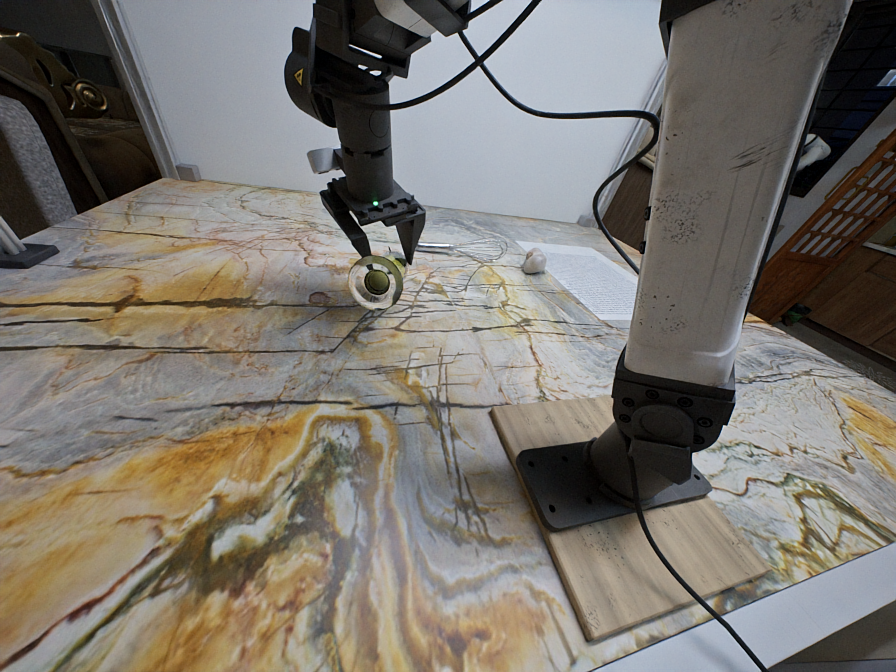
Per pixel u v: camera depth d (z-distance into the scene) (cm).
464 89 83.1
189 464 24.2
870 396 51.5
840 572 26.6
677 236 16.3
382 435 29.3
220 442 26.0
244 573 19.5
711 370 17.3
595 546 23.5
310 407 30.4
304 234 64.9
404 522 23.5
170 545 20.0
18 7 305.9
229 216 65.7
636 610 20.7
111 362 30.6
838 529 29.7
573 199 113.1
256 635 17.5
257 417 28.5
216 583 18.9
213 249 52.8
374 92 26.0
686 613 22.0
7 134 60.4
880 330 227.0
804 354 60.3
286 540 21.3
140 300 38.9
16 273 38.9
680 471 20.3
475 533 23.8
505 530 24.3
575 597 20.8
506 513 25.4
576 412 34.8
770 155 13.2
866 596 25.4
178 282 43.3
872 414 47.2
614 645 19.8
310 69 25.6
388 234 73.8
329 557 21.0
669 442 19.9
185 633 17.1
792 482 33.5
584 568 22.2
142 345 33.0
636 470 23.5
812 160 198.1
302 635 17.8
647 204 137.4
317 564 20.5
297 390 31.8
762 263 18.8
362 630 18.4
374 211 34.0
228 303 41.5
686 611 22.1
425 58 77.0
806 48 11.3
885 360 228.9
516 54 80.6
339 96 25.5
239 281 46.2
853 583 26.1
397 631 18.6
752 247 14.8
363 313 45.2
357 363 36.5
